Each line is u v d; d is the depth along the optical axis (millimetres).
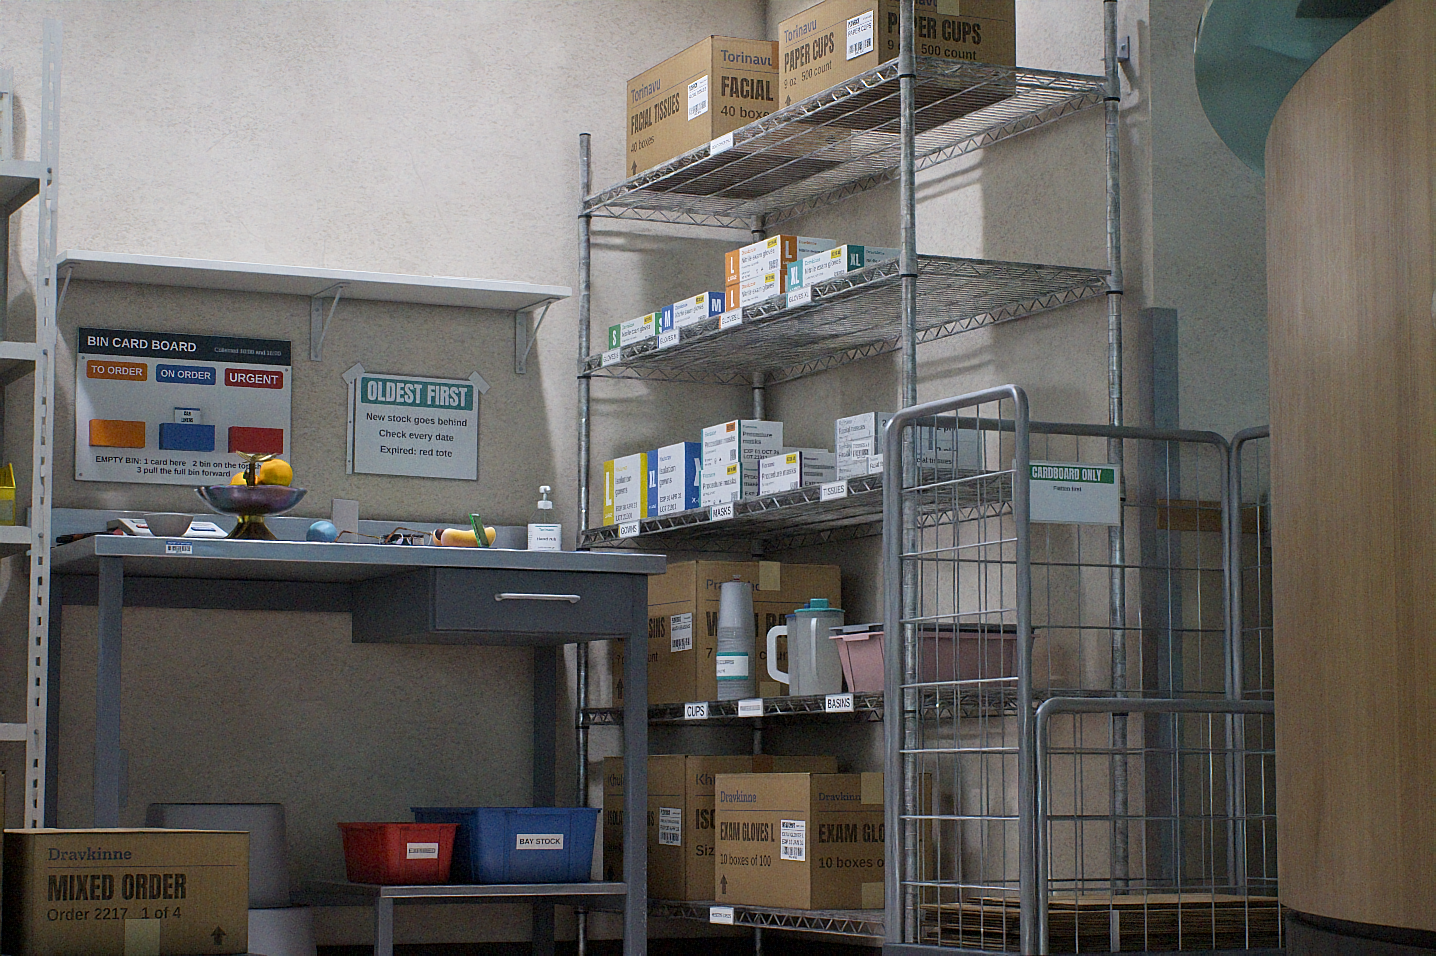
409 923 6550
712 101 6291
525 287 6546
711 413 6968
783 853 5930
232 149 6543
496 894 6053
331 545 5923
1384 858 2169
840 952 6569
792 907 5890
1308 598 2380
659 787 6413
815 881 5834
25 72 6368
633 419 6884
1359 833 2224
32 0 6389
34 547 5794
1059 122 5916
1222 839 5543
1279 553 2539
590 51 6924
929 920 5335
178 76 6508
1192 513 5577
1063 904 4930
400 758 6576
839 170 6487
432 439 6672
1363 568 2221
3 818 4067
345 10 6682
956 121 6283
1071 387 5833
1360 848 2221
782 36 6027
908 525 5391
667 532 6723
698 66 6358
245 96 6567
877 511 6194
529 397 6782
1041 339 5941
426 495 6657
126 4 6474
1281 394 2513
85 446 6339
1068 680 5796
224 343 6486
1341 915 2268
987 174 6159
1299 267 2417
